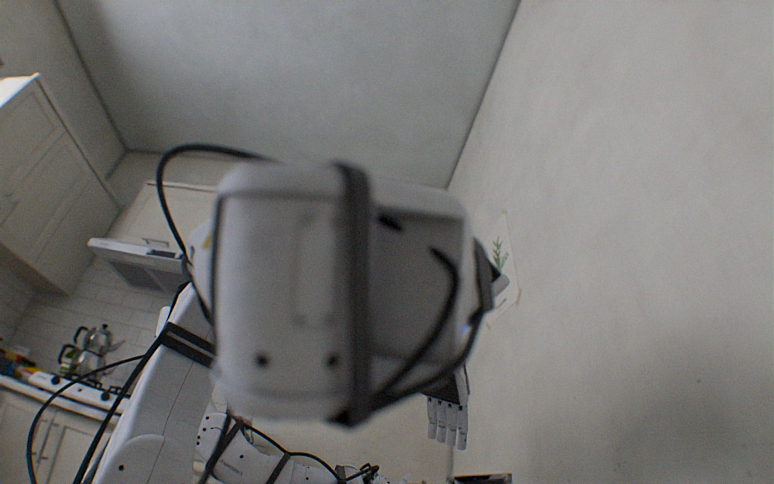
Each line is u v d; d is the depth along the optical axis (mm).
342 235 151
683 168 515
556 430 786
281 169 139
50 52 1391
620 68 699
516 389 1047
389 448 1499
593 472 612
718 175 438
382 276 214
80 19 1423
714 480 348
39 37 1285
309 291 143
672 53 531
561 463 729
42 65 1364
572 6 917
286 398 140
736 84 394
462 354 199
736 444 333
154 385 404
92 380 1200
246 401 140
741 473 311
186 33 1572
